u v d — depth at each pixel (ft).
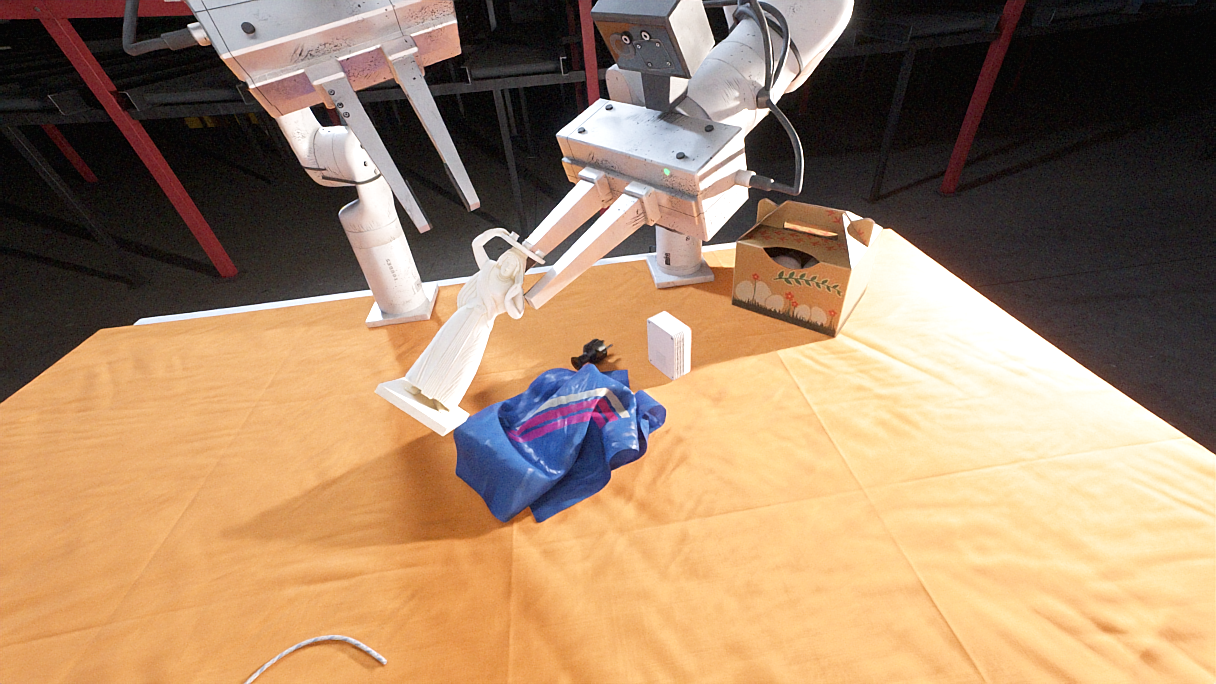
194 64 9.977
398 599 1.719
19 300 9.263
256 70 0.947
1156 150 11.619
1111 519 1.795
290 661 1.587
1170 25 20.489
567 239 9.892
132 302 8.976
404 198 1.008
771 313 2.885
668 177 1.075
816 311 2.696
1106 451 2.025
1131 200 9.671
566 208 1.163
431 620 1.656
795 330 2.795
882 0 12.479
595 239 1.074
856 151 13.095
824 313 2.672
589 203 1.198
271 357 2.912
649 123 1.165
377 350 2.899
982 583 1.640
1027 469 1.976
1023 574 1.656
